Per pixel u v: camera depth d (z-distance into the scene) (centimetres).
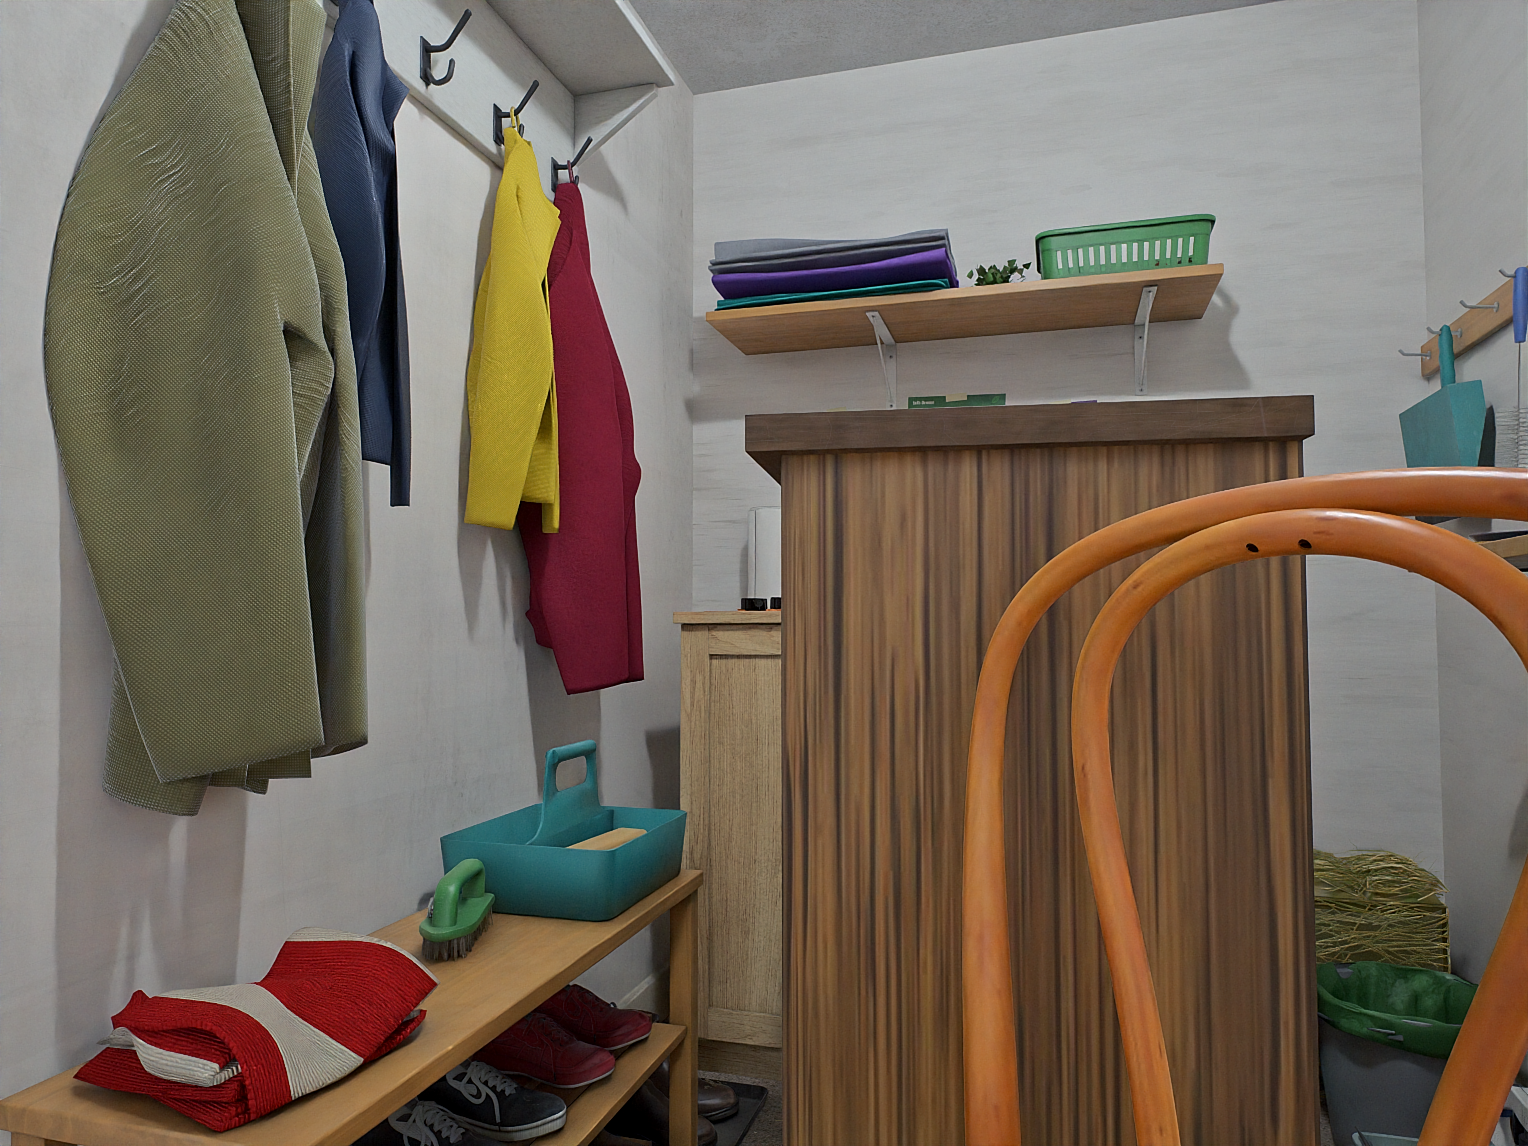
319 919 115.1
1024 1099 69.3
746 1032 180.6
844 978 71.6
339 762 118.6
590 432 158.5
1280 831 67.4
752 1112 169.7
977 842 61.0
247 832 105.0
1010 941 69.9
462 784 143.1
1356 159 198.9
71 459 85.8
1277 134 203.1
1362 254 197.8
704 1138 155.6
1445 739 187.9
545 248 146.3
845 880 71.9
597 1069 125.7
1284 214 202.1
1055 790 69.8
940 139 222.6
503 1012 95.6
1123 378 209.6
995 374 217.1
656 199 216.6
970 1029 57.6
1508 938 37.8
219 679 86.5
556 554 156.6
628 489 163.8
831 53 222.5
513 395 139.4
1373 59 198.7
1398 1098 147.6
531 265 141.5
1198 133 207.4
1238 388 203.2
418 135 135.2
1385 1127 149.1
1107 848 54.9
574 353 159.4
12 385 81.9
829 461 73.4
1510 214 158.3
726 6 205.5
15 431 82.1
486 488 139.6
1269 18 204.5
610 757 190.5
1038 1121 69.0
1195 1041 67.7
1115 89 212.5
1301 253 201.0
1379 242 197.1
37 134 84.3
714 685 185.9
